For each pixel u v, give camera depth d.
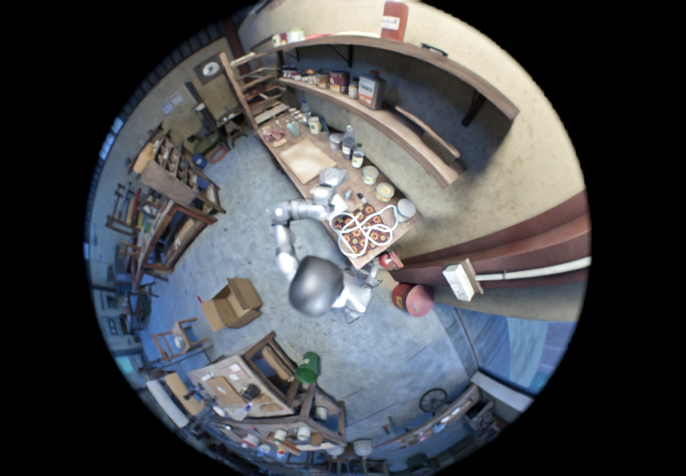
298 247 1.628
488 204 0.377
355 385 1.225
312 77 0.499
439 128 0.378
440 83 0.209
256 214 1.730
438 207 0.682
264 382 0.702
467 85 0.135
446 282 0.649
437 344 1.315
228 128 1.685
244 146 2.074
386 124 0.430
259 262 1.592
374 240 0.817
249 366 0.729
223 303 1.353
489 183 0.327
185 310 1.394
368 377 1.254
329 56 0.377
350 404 1.129
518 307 0.301
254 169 1.911
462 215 0.550
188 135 1.421
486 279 0.346
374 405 1.106
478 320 1.334
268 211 1.735
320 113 0.986
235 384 0.605
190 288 1.490
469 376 1.051
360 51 0.266
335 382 1.243
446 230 0.715
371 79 0.313
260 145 2.046
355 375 1.268
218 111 1.538
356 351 1.353
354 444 0.694
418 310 1.069
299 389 1.202
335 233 0.831
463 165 0.398
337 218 0.851
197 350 1.229
